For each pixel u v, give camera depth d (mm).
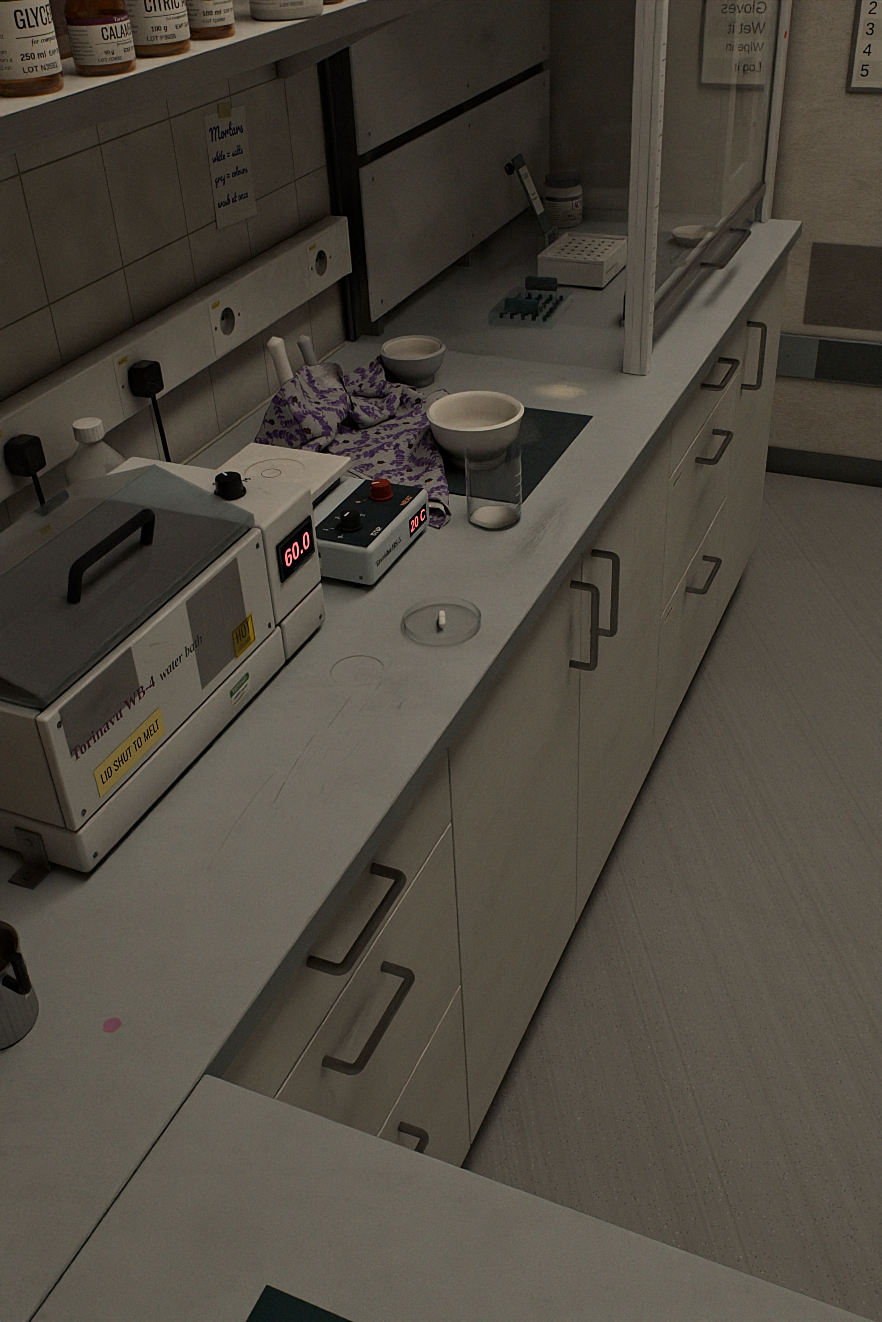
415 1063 1465
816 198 3244
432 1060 1523
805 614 3058
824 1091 1945
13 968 909
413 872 1335
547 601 1515
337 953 1189
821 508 3498
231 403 1911
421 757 1238
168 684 1166
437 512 1654
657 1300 782
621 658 2021
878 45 2997
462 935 1535
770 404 2890
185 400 1801
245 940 1049
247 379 1939
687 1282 790
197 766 1244
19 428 1446
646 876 2349
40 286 1489
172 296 1726
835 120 3129
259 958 1032
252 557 1260
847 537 3357
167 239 1691
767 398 2835
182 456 1821
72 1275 815
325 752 1252
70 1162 883
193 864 1128
